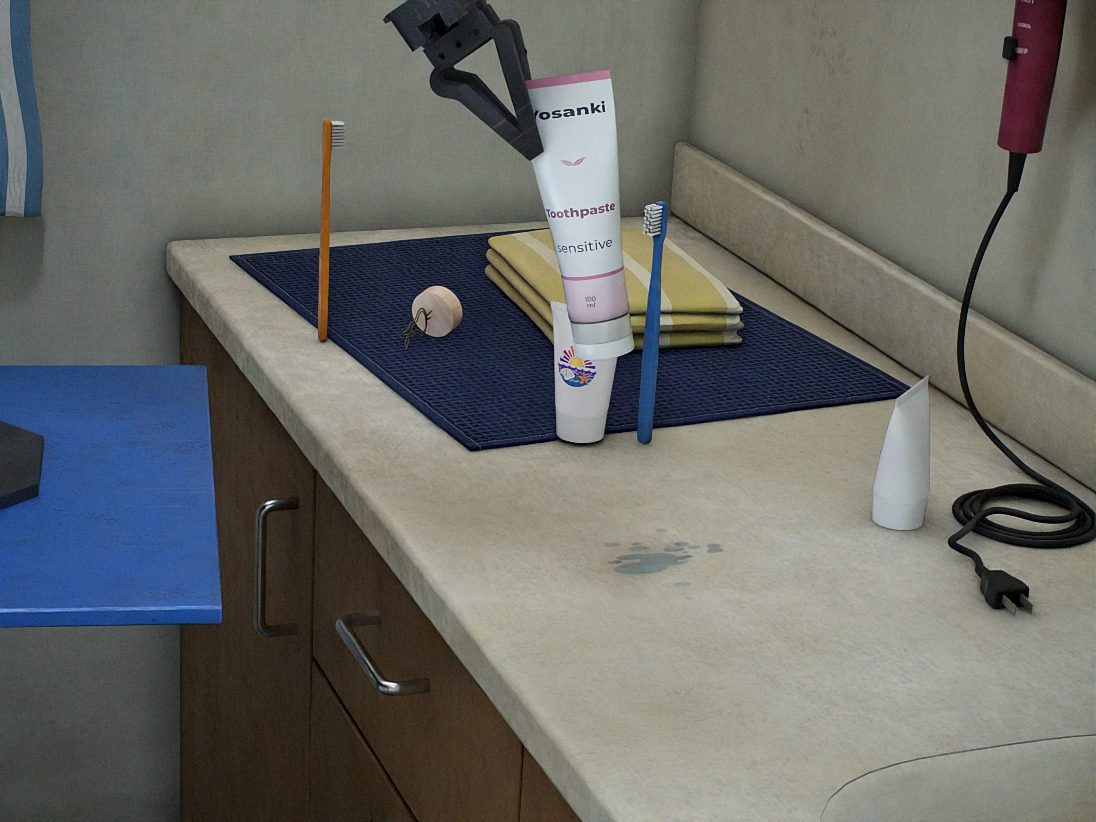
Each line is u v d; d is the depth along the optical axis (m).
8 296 2.175
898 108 1.975
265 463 1.959
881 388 1.906
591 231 1.361
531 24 2.268
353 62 2.217
